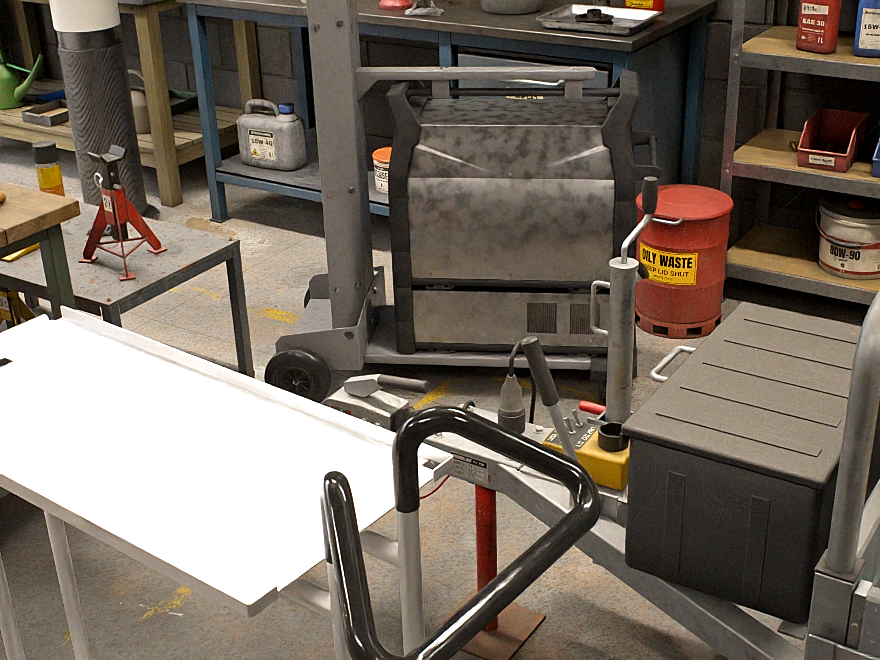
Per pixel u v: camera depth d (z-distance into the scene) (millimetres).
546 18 3688
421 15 3888
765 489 1739
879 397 1184
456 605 2618
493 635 2516
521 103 3277
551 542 1242
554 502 2126
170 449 1498
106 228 3228
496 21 3779
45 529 2923
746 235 4083
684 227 3552
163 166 4849
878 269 3711
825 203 3701
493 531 2421
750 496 1758
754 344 2043
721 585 1851
